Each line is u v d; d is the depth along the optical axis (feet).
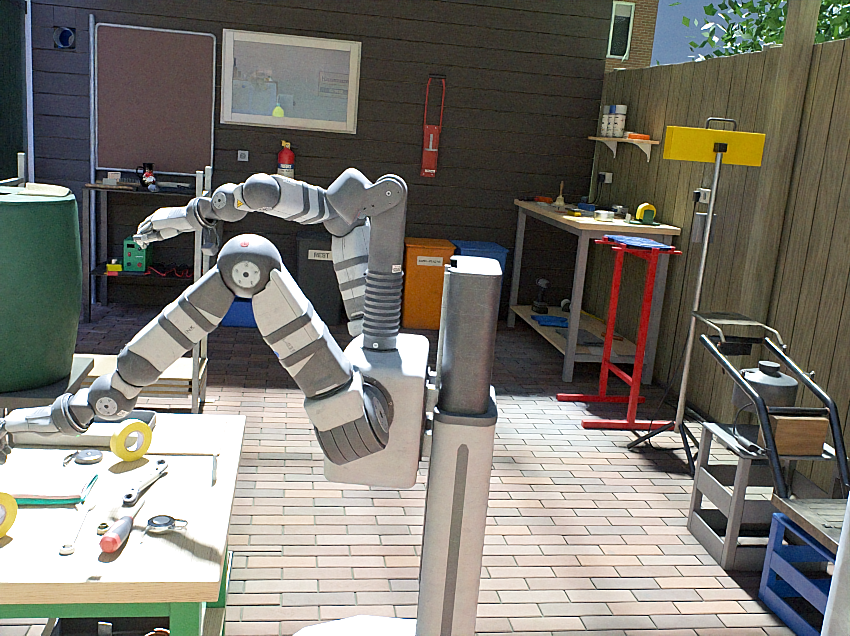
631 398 13.207
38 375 9.306
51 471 5.202
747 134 11.321
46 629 6.203
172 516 4.859
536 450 12.061
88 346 15.370
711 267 14.133
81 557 4.342
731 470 9.831
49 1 17.351
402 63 18.699
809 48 11.568
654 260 12.709
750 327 12.387
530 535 9.486
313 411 4.135
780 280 12.139
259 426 12.104
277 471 10.607
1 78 15.958
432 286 18.574
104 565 4.284
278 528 9.145
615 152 18.444
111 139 18.021
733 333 13.338
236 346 16.185
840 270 10.826
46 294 9.088
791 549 8.441
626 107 17.447
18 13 16.823
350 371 4.175
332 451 4.191
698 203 14.675
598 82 19.462
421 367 4.676
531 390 14.911
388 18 18.440
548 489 10.739
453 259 5.014
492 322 4.625
